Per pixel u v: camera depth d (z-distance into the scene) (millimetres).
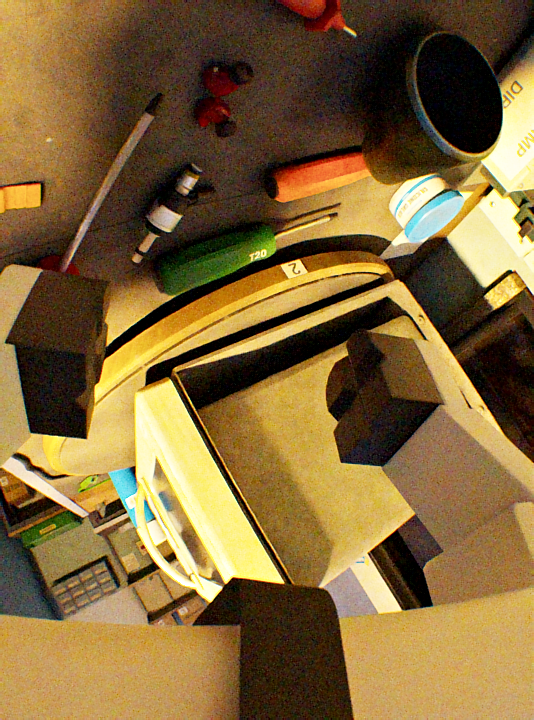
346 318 529
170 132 210
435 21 220
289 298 406
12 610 1959
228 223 321
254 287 370
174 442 339
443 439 60
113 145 197
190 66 179
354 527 377
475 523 59
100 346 60
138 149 209
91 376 56
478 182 499
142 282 328
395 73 217
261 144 258
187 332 358
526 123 295
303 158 294
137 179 229
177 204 245
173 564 2996
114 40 147
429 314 784
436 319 774
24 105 150
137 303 352
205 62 181
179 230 295
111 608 2880
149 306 368
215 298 362
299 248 427
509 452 56
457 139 275
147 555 3131
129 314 360
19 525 2575
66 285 51
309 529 363
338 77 234
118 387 371
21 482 2770
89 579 2794
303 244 424
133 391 399
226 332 397
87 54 146
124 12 138
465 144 268
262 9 167
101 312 54
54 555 2904
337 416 75
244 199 303
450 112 272
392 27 212
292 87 224
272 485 370
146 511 809
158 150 218
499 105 241
